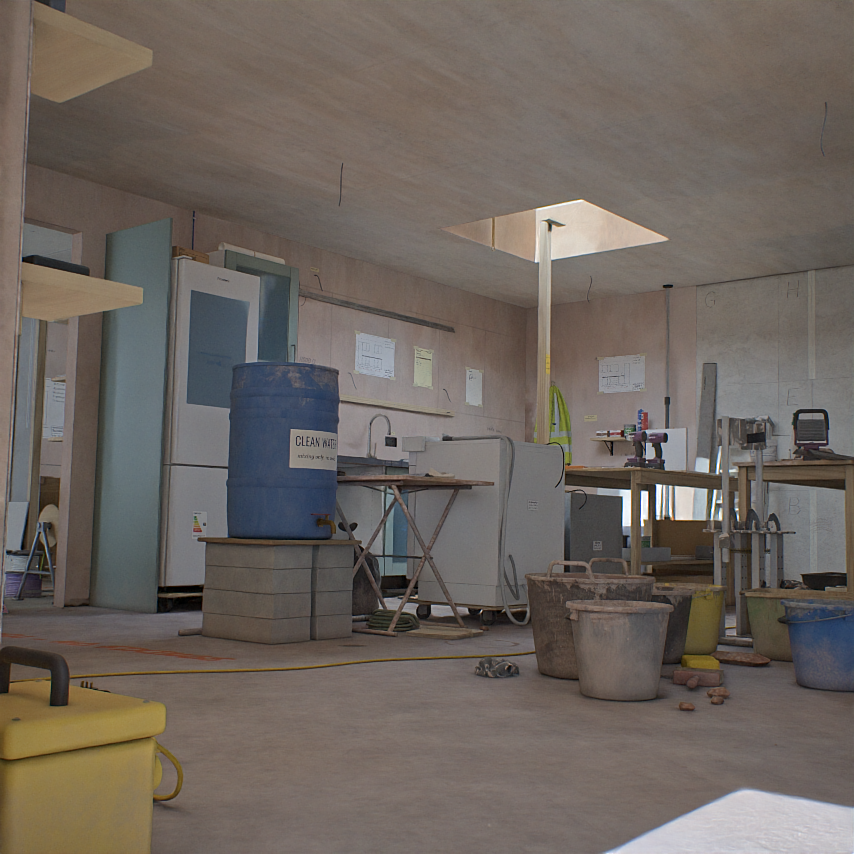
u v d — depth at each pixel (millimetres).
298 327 7434
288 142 5512
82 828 1402
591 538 6016
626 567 3911
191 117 5204
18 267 1036
